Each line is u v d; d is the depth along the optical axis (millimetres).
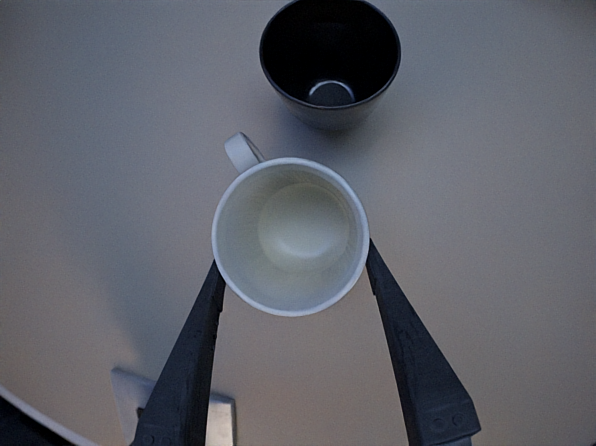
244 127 261
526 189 232
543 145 228
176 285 273
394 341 112
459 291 243
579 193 224
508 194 235
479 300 241
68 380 300
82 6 285
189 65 267
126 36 276
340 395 258
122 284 281
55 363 302
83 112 284
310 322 259
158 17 270
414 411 86
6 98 306
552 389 229
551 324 230
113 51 278
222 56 262
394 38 150
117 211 279
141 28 273
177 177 270
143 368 282
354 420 257
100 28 281
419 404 87
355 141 251
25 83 299
